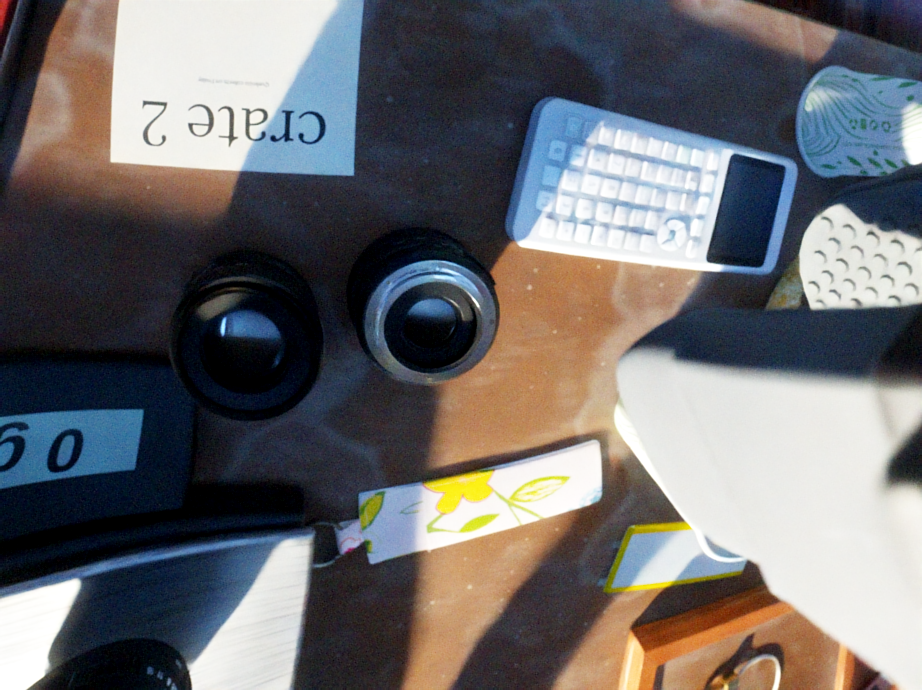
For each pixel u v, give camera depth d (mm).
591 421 331
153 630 195
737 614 364
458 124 301
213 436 237
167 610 197
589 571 327
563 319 324
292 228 263
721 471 62
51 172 212
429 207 294
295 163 264
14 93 206
